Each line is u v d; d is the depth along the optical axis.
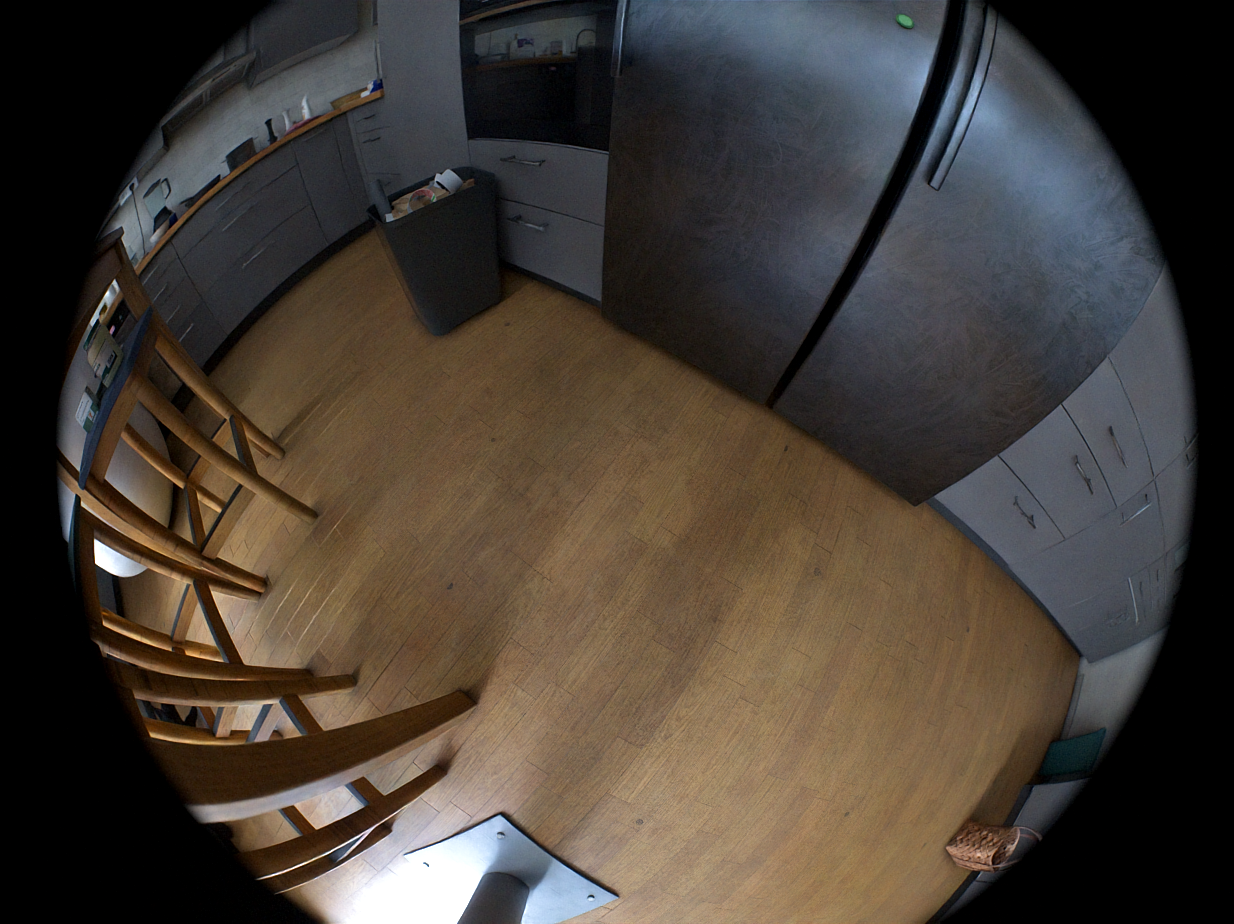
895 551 0.875
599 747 0.602
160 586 0.423
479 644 0.694
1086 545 0.402
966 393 0.551
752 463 0.984
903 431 0.745
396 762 0.496
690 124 0.508
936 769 0.481
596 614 0.759
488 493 0.877
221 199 0.527
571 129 0.656
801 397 0.897
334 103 0.861
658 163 0.617
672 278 0.856
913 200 0.380
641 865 0.422
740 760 0.592
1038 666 0.581
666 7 0.287
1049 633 0.652
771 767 0.577
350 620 0.660
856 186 0.433
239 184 0.578
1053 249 0.209
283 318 1.177
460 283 1.021
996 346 0.432
